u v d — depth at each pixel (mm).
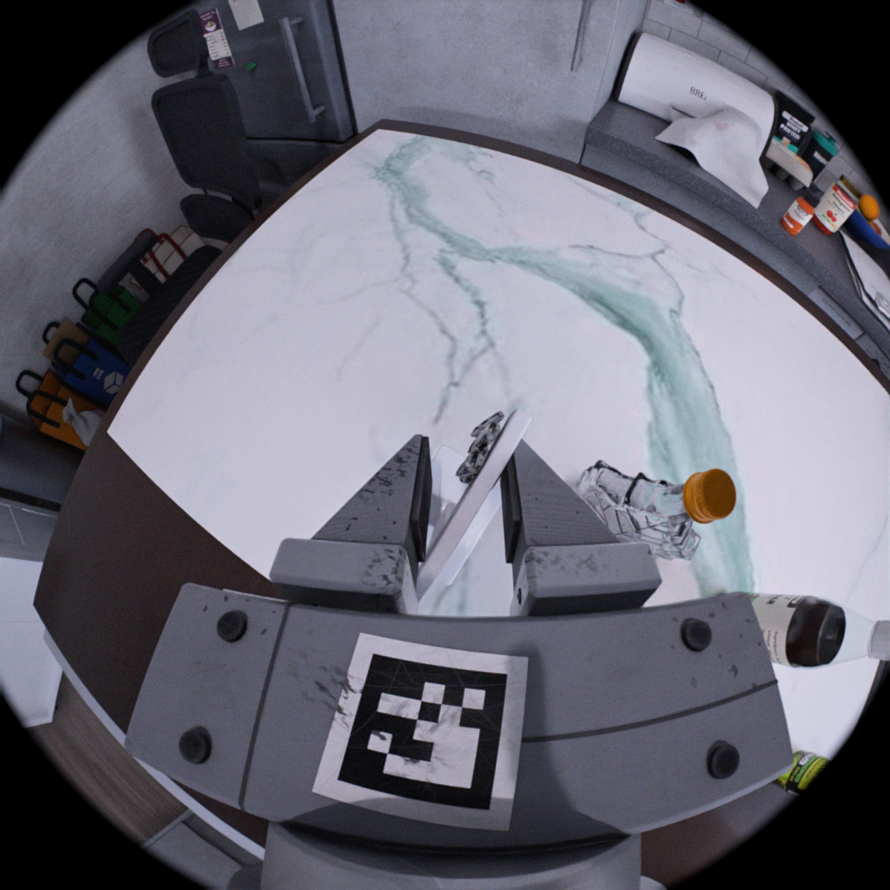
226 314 418
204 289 437
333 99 627
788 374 372
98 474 357
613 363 378
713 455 342
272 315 412
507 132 602
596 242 438
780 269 497
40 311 828
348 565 70
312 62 522
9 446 712
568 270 421
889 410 349
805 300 420
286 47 445
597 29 304
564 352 383
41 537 852
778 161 443
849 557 285
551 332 392
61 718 840
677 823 206
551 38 359
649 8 379
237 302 424
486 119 591
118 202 930
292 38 425
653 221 458
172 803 778
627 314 399
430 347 389
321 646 55
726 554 308
